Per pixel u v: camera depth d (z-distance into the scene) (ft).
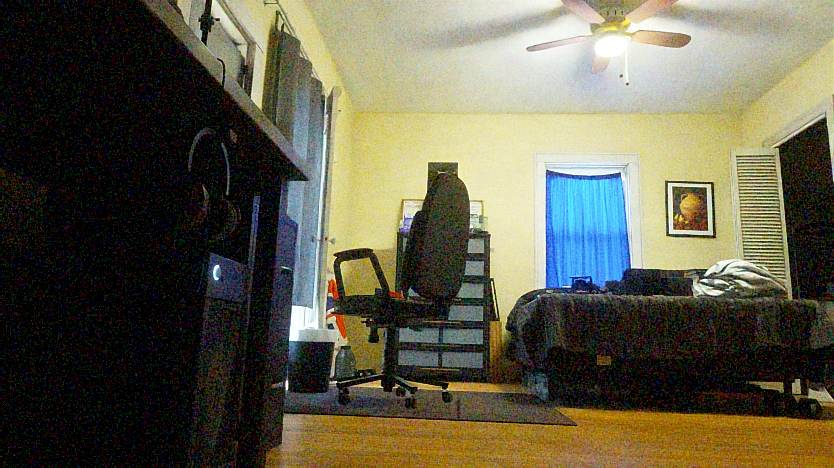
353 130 18.392
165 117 3.378
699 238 16.977
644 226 17.162
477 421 7.639
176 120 3.420
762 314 9.866
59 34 2.468
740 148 15.690
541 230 17.307
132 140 3.805
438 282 9.344
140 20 2.335
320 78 13.032
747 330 9.895
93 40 2.509
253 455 4.004
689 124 17.671
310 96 12.567
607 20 11.766
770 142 15.832
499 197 17.652
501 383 15.207
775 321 9.777
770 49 13.784
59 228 4.438
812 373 9.719
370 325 9.907
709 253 16.872
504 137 18.015
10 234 4.533
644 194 17.349
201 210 2.885
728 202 17.122
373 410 8.326
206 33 4.912
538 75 15.513
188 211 2.840
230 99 3.088
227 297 3.728
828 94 13.411
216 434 3.620
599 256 16.984
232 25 8.948
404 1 12.337
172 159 2.906
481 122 18.166
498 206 17.599
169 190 2.857
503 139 18.005
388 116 18.431
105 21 2.351
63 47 2.580
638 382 10.236
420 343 15.351
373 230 17.734
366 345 17.066
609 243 17.162
